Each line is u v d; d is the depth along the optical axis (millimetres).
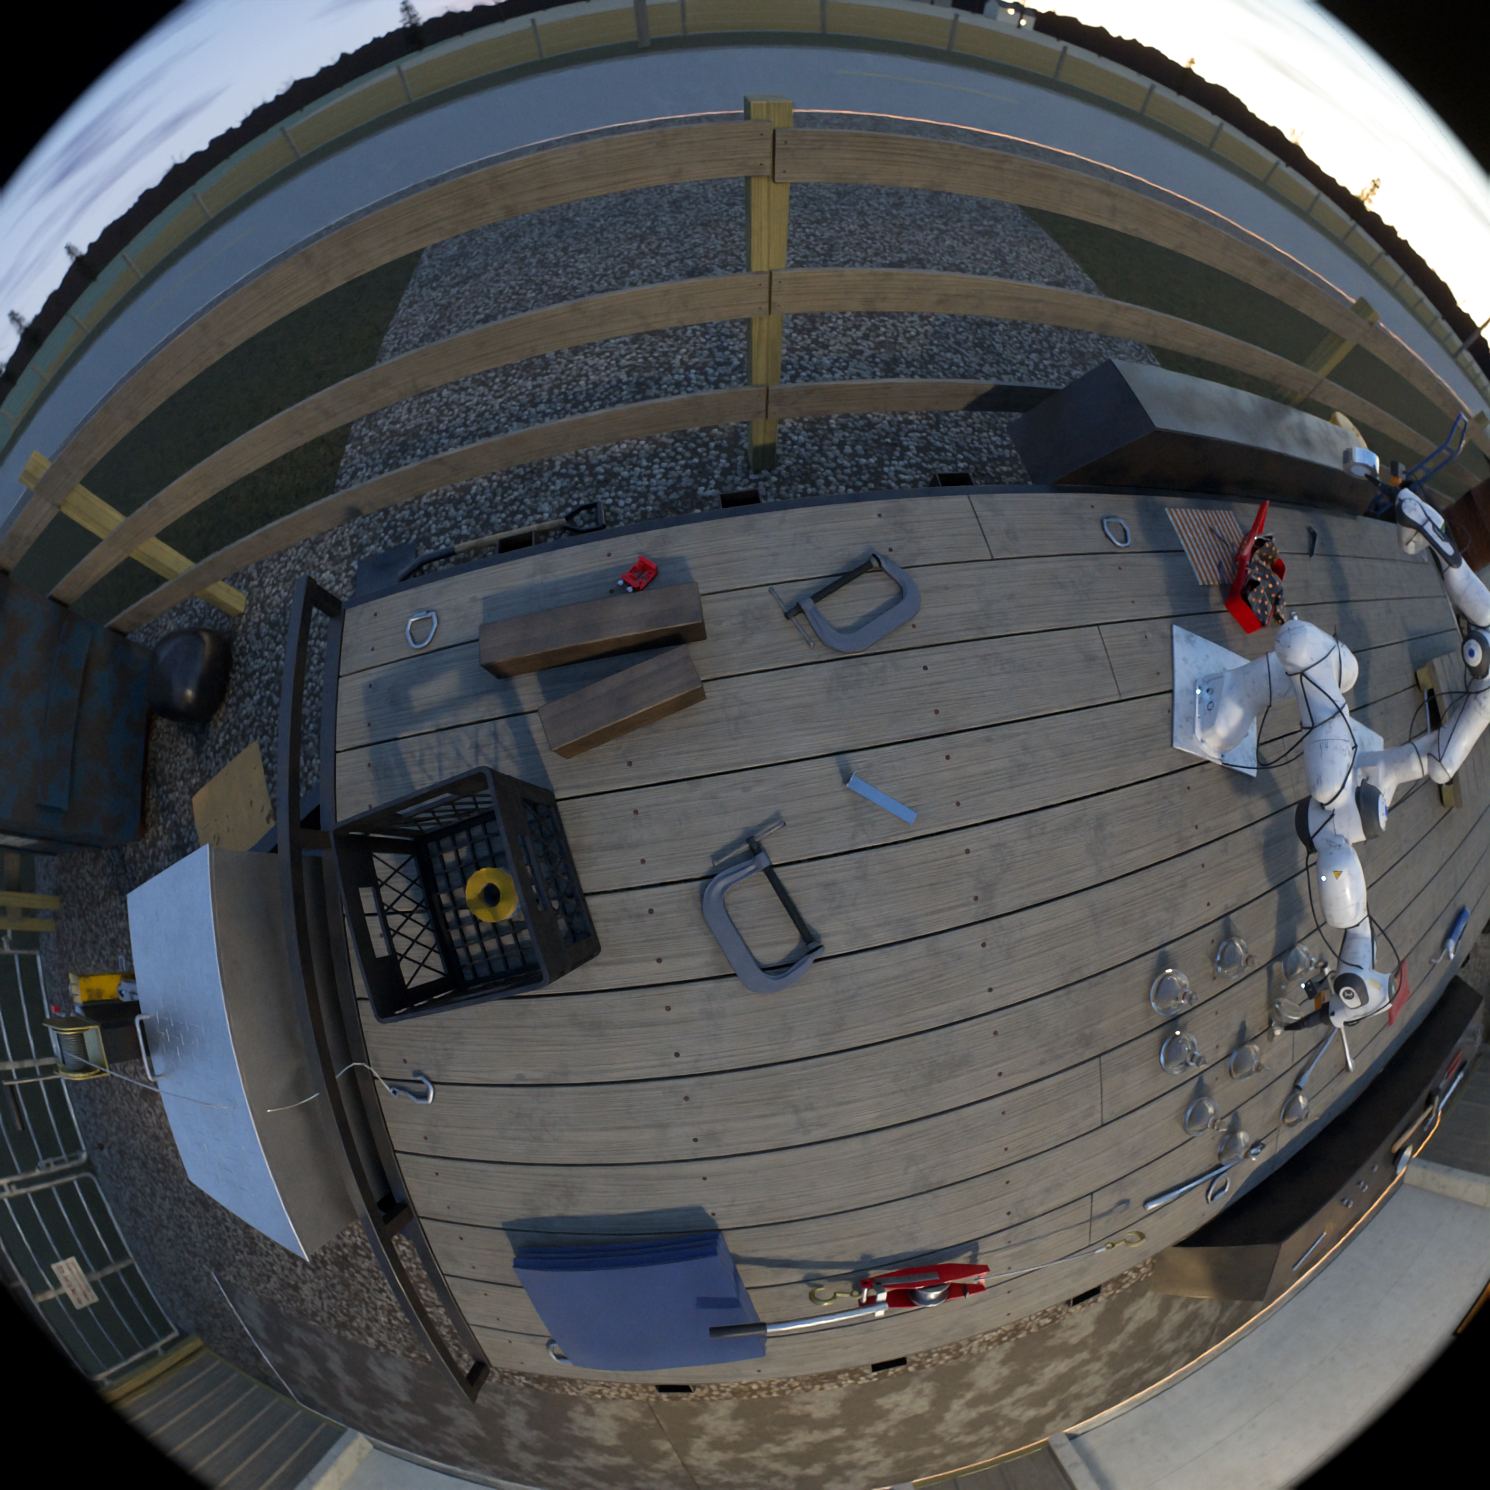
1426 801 958
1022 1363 1015
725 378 1931
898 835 984
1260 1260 521
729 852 967
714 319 1136
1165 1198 747
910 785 1005
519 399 1932
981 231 2331
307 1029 746
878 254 2196
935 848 978
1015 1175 816
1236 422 1001
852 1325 730
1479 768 848
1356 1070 773
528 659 992
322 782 1006
